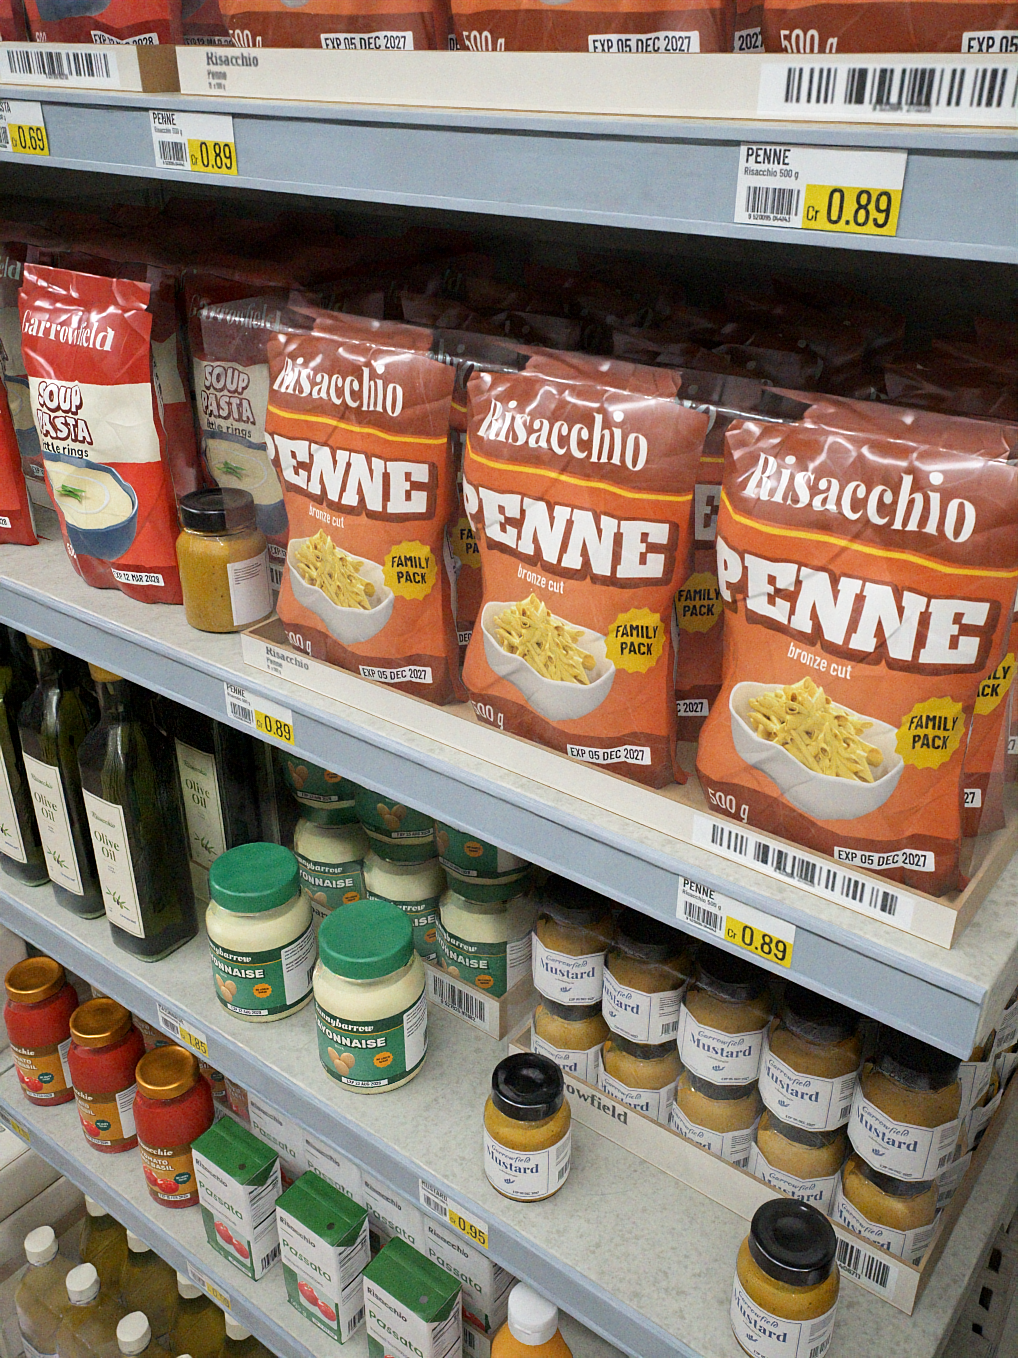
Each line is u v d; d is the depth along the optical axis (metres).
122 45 0.649
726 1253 0.802
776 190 0.441
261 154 0.589
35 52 0.695
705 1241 0.810
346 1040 0.891
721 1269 0.792
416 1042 0.915
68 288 0.819
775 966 0.580
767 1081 0.775
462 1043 0.966
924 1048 0.720
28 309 0.824
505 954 0.957
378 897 1.005
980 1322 1.111
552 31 0.502
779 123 0.447
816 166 0.430
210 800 1.057
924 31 0.418
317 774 0.999
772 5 0.451
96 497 0.837
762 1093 0.787
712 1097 0.815
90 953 1.062
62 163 0.679
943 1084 0.707
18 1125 1.348
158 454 0.814
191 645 0.810
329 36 0.571
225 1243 1.165
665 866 0.599
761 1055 0.793
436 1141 0.881
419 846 0.983
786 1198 0.736
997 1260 1.147
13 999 1.286
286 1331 1.118
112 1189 1.253
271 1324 1.124
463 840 0.908
